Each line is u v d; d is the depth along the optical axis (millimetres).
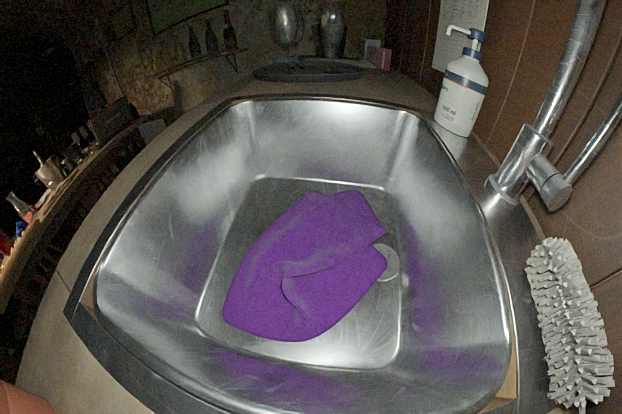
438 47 292
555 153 75
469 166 167
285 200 399
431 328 154
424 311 181
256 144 387
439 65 316
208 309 261
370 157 358
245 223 367
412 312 209
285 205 390
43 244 431
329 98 298
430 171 227
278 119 338
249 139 374
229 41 878
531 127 72
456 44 217
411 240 269
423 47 376
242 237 347
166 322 174
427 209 230
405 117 274
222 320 250
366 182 406
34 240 350
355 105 288
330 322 243
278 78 392
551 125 53
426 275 202
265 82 420
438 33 267
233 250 330
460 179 157
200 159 257
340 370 193
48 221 446
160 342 105
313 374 160
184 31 861
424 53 384
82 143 3355
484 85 143
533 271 64
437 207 203
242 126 347
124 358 65
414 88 411
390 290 265
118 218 145
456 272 142
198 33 889
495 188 130
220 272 303
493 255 98
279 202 396
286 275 258
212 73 1175
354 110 296
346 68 535
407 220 297
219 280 294
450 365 95
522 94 106
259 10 764
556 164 77
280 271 293
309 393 93
